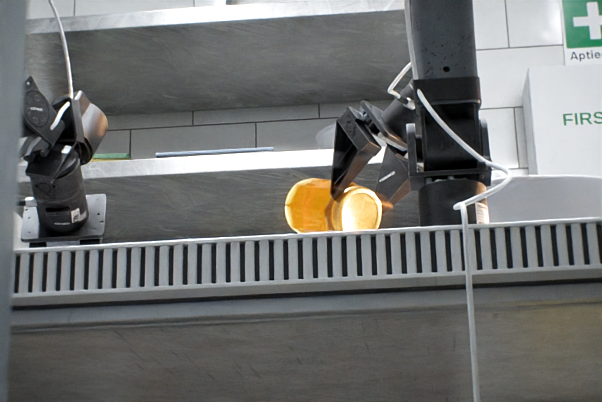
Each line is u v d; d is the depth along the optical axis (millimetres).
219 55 2540
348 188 1473
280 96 2750
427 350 1407
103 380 1557
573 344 1388
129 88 2693
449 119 1139
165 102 2772
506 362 1487
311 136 2775
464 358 1457
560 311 1228
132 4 2936
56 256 1043
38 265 1042
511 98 2752
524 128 2725
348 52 2536
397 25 2421
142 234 2667
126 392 1648
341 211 1460
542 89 2588
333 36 2464
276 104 2794
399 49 2527
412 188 1148
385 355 1431
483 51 2797
